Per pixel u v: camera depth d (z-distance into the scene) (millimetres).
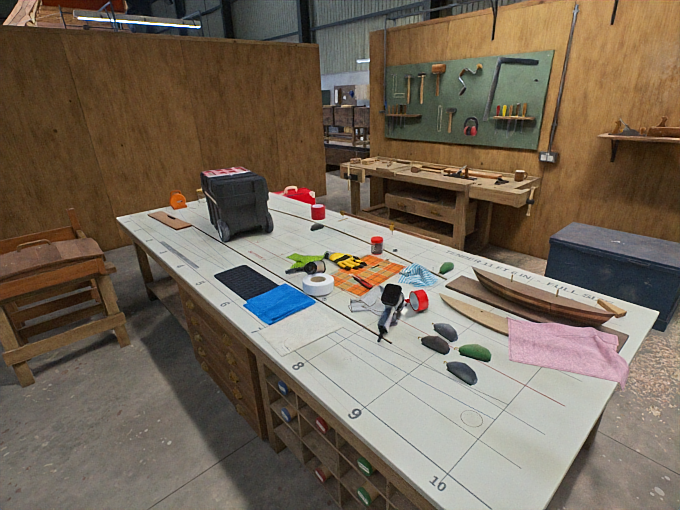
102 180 4314
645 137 2835
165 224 2878
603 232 3153
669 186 2961
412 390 1207
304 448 1613
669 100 2814
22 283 2288
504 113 3695
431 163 4522
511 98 3640
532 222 3862
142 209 4691
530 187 3527
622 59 2948
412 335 1477
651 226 3124
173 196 3215
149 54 4271
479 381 1233
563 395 1165
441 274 1951
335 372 1298
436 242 2225
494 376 1252
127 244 4690
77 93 3940
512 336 1419
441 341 1367
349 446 1351
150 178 4651
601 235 3093
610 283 2879
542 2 3231
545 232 3793
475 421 1087
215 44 4713
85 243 2709
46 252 2512
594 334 1381
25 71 3627
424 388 1214
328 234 2562
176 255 2318
